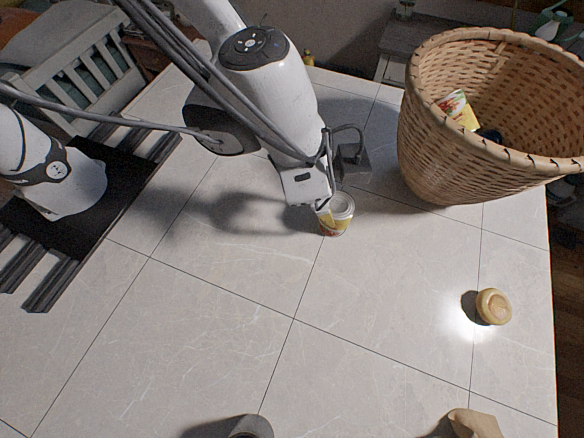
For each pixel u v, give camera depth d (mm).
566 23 810
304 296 527
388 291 534
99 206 576
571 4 864
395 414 438
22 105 1199
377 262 562
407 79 421
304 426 429
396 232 595
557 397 1101
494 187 417
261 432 366
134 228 592
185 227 595
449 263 563
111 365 466
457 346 488
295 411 439
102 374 459
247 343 486
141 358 472
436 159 434
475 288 538
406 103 455
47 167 470
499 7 954
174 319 504
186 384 455
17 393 442
